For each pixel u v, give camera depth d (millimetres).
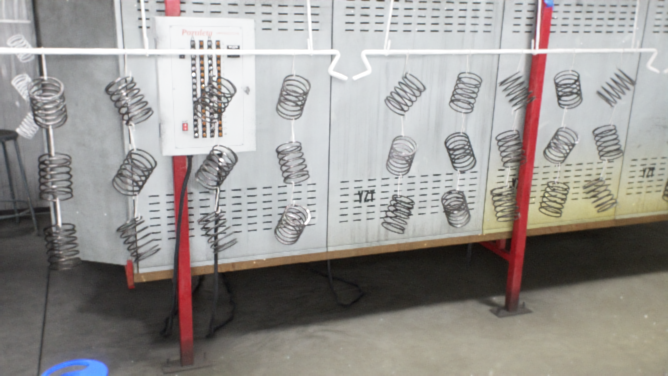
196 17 2781
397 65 3173
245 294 3935
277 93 2997
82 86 3027
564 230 3828
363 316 3697
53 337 3394
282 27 2923
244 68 2738
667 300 4023
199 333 3463
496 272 4365
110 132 3056
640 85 3742
